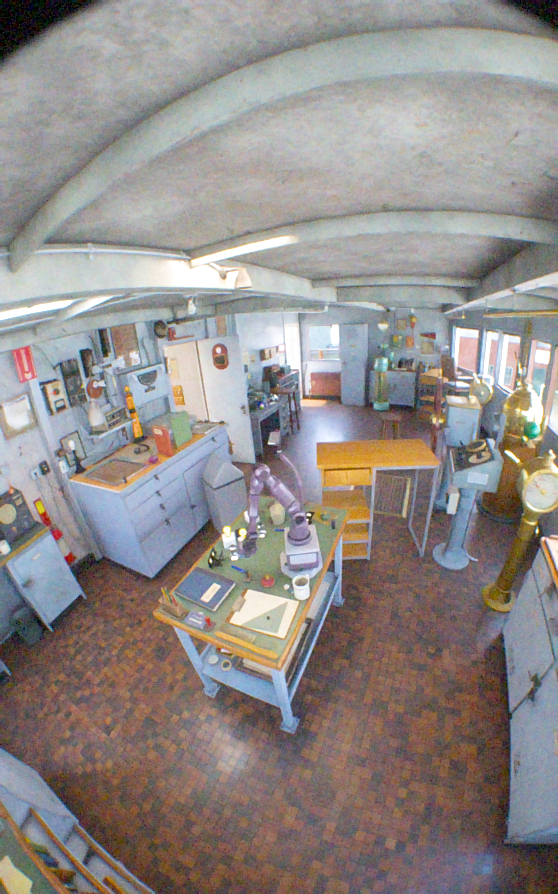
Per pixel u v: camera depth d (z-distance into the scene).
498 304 2.408
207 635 1.312
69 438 2.675
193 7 0.083
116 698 1.781
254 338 5.751
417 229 0.756
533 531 1.942
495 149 0.328
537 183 0.399
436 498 3.614
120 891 0.701
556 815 0.649
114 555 2.938
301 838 1.108
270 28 0.129
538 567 1.578
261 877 0.934
